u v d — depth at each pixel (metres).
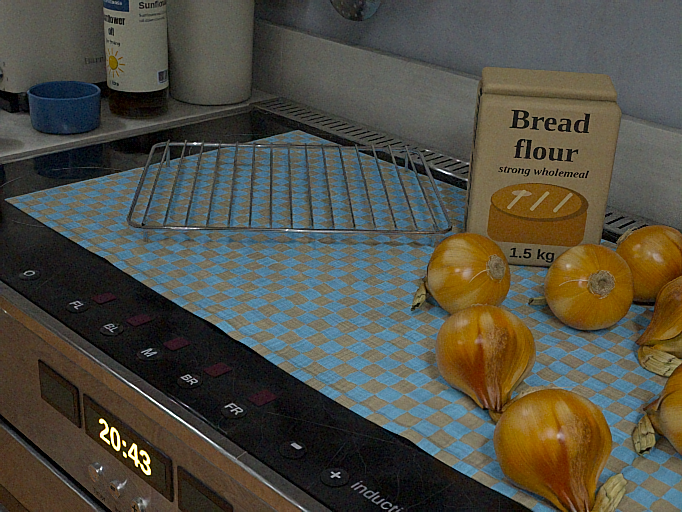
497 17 1.168
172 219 1.020
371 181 1.149
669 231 0.864
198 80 1.375
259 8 1.463
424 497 0.629
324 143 1.273
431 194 1.122
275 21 1.446
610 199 1.099
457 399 0.732
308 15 1.393
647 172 1.058
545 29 1.126
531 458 0.595
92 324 0.814
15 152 1.179
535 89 0.904
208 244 0.967
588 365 0.787
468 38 1.206
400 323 0.837
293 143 1.267
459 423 0.703
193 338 0.801
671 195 1.045
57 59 1.316
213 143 1.175
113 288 0.875
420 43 1.262
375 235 1.007
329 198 1.020
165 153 1.126
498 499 0.631
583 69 1.104
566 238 0.936
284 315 0.840
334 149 1.187
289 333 0.810
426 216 1.061
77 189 1.085
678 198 1.040
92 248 0.946
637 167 1.065
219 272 0.911
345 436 0.686
